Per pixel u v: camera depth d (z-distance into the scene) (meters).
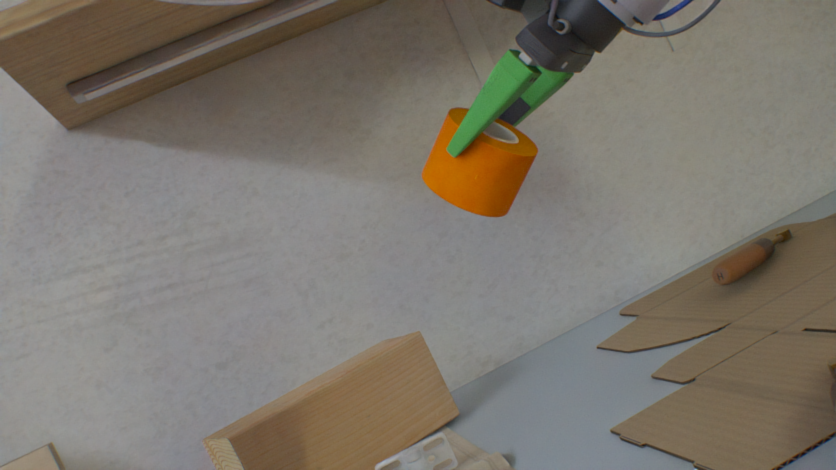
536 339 0.947
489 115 0.619
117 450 0.844
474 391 0.870
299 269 0.892
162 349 0.858
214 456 0.732
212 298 0.871
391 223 0.916
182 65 0.812
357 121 0.913
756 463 0.426
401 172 0.921
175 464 0.855
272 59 0.896
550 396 0.727
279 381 0.883
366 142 0.914
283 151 0.894
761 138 1.022
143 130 0.863
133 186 0.859
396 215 0.918
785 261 0.797
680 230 0.992
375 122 0.918
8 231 0.830
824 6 1.052
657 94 0.994
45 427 0.829
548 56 0.591
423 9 0.935
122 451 0.845
